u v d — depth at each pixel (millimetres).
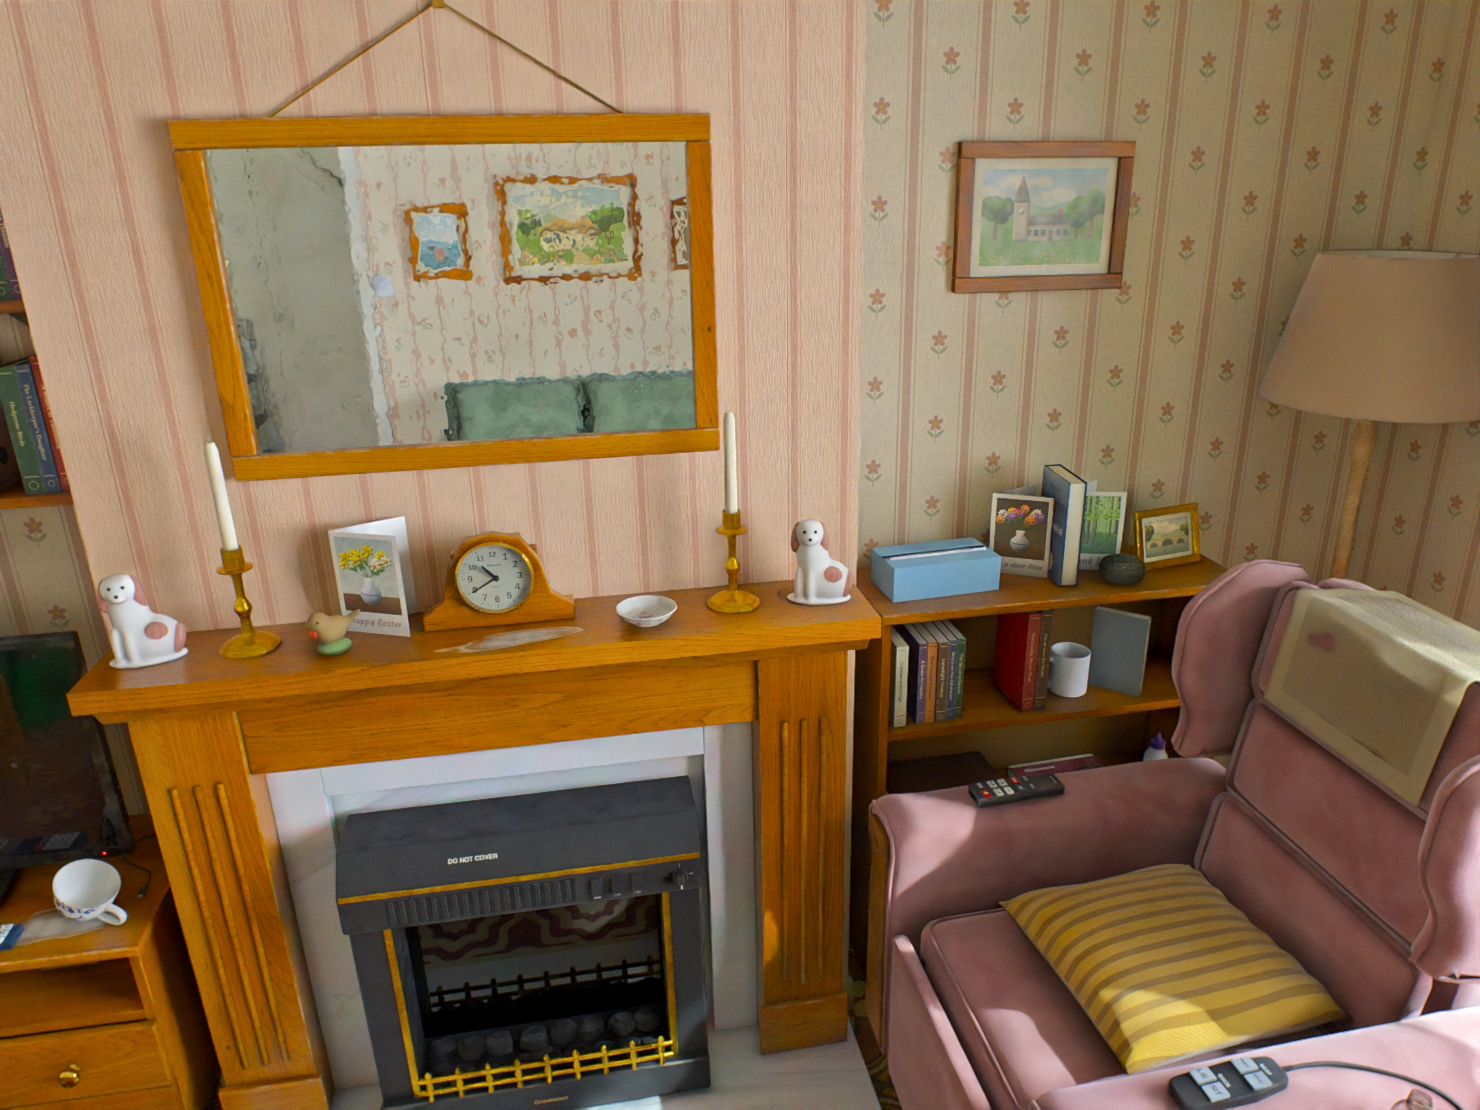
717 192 1556
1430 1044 1270
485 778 1769
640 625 1617
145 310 1457
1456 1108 1203
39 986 1765
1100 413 2140
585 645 1555
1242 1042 1445
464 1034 1910
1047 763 2318
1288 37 1945
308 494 1591
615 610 1683
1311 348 1899
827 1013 1996
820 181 1580
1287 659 1602
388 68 1414
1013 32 1845
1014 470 2147
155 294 1453
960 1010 1584
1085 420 2139
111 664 1502
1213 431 2208
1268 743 1661
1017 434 2120
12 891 1782
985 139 1901
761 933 1928
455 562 1581
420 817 1731
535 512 1671
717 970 2011
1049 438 2137
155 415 1508
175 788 1590
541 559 1700
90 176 1387
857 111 1555
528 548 1599
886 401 2040
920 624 2064
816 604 1687
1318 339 1886
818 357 1675
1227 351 2149
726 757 1848
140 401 1497
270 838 1690
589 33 1448
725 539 1752
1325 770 1545
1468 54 1961
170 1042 1762
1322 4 1936
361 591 1589
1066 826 1787
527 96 1460
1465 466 2054
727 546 1757
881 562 1991
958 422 2085
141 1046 1713
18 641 1631
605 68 1468
